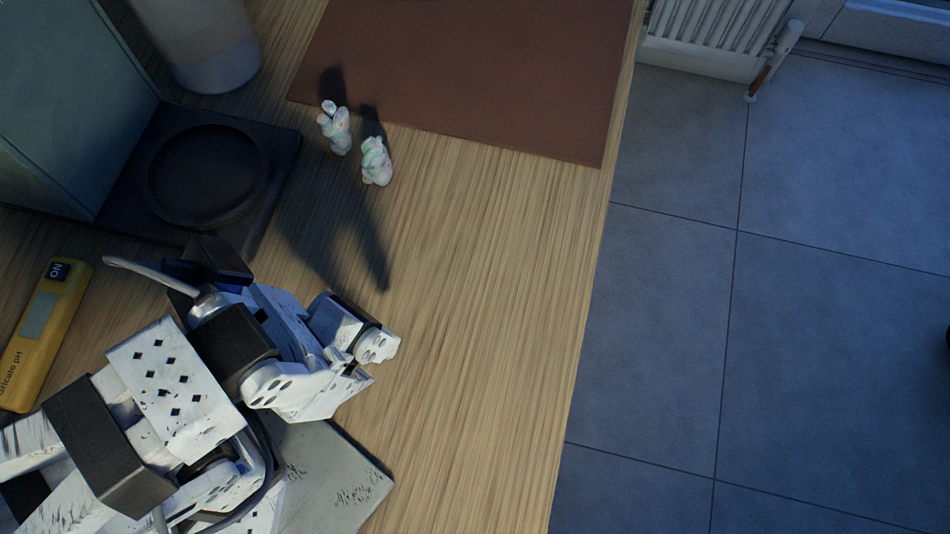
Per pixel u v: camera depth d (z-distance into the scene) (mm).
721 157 1667
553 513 1310
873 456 1372
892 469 1362
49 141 451
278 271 522
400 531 447
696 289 1516
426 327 506
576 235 542
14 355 469
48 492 284
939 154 1687
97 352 492
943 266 1556
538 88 600
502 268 528
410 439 472
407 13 633
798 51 1817
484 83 601
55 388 480
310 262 526
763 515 1319
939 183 1651
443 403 483
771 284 1526
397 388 486
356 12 632
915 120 1730
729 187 1631
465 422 478
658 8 1524
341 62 607
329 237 536
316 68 603
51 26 430
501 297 518
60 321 485
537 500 457
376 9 634
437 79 601
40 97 435
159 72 600
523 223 546
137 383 257
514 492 459
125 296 511
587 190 560
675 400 1409
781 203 1616
